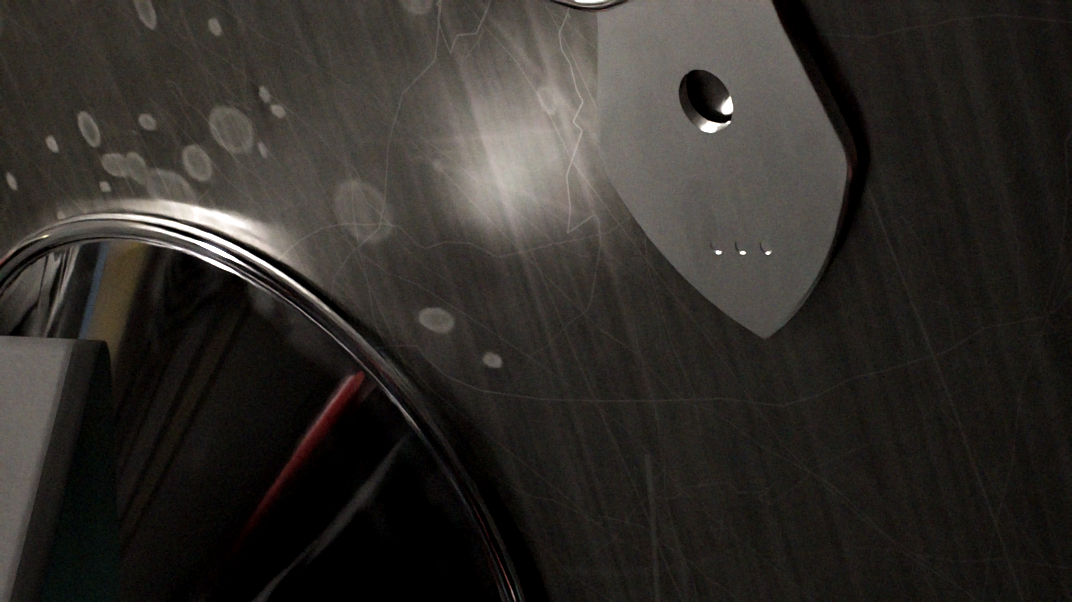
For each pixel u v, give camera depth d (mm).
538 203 319
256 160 340
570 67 306
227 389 344
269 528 341
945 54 279
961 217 288
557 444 337
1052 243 284
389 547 344
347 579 342
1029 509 303
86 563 166
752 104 292
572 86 307
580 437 334
